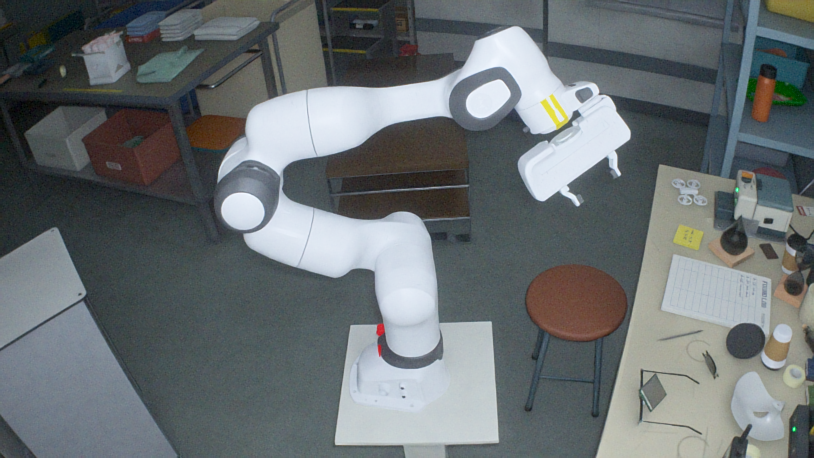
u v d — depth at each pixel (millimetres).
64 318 1477
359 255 1121
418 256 1119
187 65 2693
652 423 1227
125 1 3892
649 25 3367
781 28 1576
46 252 1639
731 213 1681
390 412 1325
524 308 2562
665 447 1178
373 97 999
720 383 1282
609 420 1246
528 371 2314
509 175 3295
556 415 2152
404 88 1041
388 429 1292
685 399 1263
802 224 1676
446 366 1377
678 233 1664
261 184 937
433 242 2919
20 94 2860
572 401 2191
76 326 1514
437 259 2828
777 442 1142
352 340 1490
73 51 3220
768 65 1778
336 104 930
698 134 3541
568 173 1016
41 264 1596
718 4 3065
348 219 1115
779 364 1267
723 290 1480
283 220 1049
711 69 3359
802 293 1431
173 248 3030
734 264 1553
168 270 2901
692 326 1419
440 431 1280
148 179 3027
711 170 2333
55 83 2828
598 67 3684
